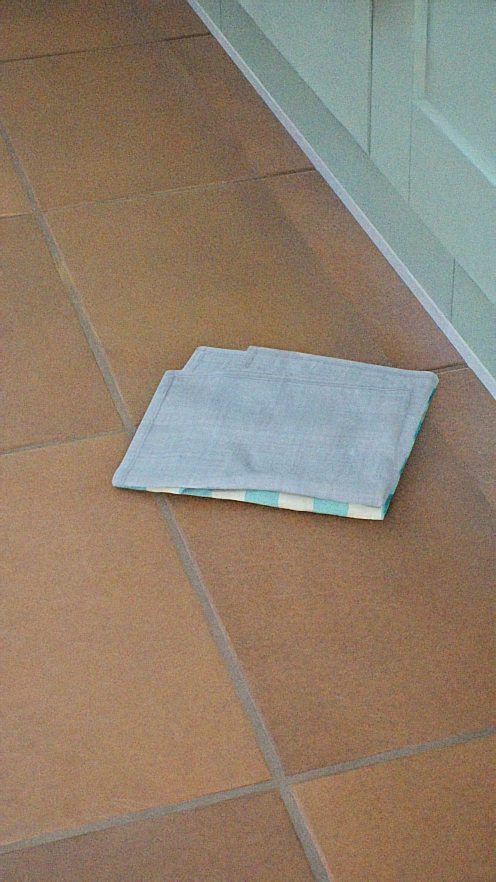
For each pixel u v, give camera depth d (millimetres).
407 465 1054
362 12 1038
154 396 1117
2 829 812
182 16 1716
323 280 1253
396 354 1164
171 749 854
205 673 900
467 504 1019
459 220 945
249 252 1292
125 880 784
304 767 841
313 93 1388
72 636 928
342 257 1282
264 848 798
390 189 1245
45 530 1008
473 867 785
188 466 1041
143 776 839
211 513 1018
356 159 1310
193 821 813
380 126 1045
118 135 1478
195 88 1560
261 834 806
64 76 1593
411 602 944
